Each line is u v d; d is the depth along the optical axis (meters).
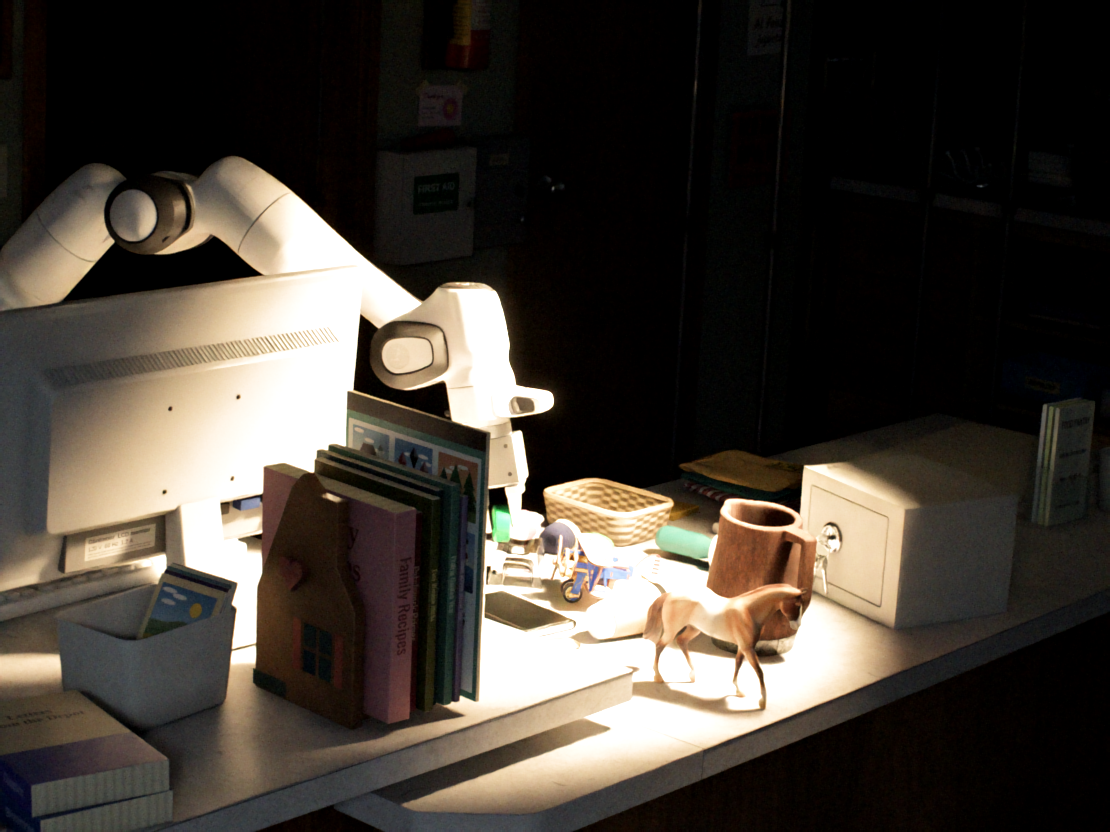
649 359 6.711
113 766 2.256
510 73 6.057
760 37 6.791
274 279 2.813
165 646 2.509
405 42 5.761
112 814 2.253
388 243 5.771
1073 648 3.865
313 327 2.863
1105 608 3.442
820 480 3.322
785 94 5.465
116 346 2.653
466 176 5.863
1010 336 7.034
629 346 6.634
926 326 6.932
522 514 3.513
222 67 5.913
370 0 5.632
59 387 2.576
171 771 2.422
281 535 2.602
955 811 3.681
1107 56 8.215
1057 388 6.839
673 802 3.111
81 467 2.626
